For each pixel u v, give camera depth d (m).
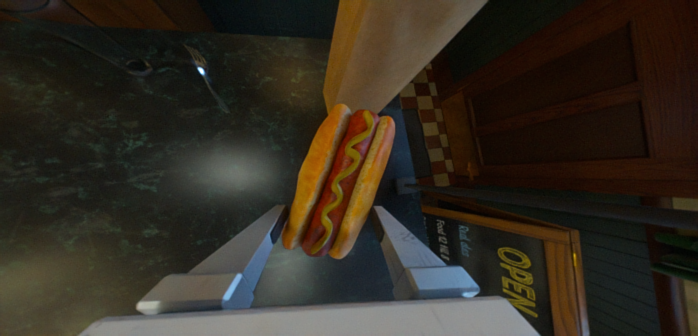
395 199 0.449
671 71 0.523
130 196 0.321
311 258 0.398
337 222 0.108
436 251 0.815
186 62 0.343
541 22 0.765
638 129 0.603
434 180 1.385
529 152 0.915
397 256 0.077
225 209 0.358
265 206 0.376
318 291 0.402
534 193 0.942
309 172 0.110
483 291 0.646
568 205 0.157
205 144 0.350
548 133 0.827
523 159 0.949
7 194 0.284
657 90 0.550
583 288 0.443
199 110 0.348
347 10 0.179
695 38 0.482
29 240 0.290
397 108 0.452
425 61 0.220
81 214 0.305
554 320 0.472
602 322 0.809
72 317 0.302
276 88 0.382
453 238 0.725
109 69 0.315
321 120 0.405
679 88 0.518
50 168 0.296
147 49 0.328
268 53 0.379
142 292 0.325
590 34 0.643
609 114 0.652
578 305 0.447
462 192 0.269
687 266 0.536
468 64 1.115
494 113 1.033
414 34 0.168
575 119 0.735
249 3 0.739
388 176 0.445
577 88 0.710
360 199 0.108
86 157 0.307
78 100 0.305
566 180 0.798
